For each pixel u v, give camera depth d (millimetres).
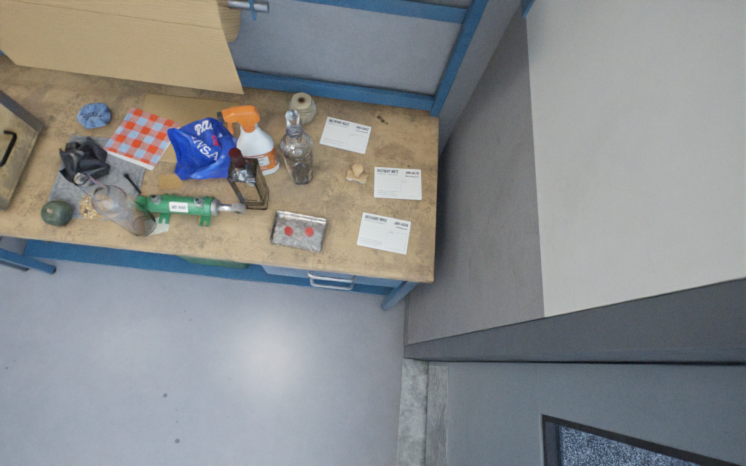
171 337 1768
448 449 1383
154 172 1081
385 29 971
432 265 1057
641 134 449
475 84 1125
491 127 961
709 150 360
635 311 430
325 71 1134
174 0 699
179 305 1817
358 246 1058
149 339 1758
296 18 966
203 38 763
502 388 1007
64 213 980
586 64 578
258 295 1861
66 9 727
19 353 1697
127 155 1085
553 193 630
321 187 1107
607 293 476
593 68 559
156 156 1094
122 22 744
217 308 1826
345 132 1170
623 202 466
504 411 981
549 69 692
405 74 1114
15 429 1604
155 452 1616
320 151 1145
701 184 364
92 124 1090
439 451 1480
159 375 1713
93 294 1803
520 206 746
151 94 1162
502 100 907
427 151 1174
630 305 438
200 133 1040
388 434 1709
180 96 1168
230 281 1872
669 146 407
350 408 1731
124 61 848
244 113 856
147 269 1688
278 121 1167
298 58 1095
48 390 1660
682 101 397
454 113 1260
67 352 1714
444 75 1054
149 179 1073
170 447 1627
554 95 663
